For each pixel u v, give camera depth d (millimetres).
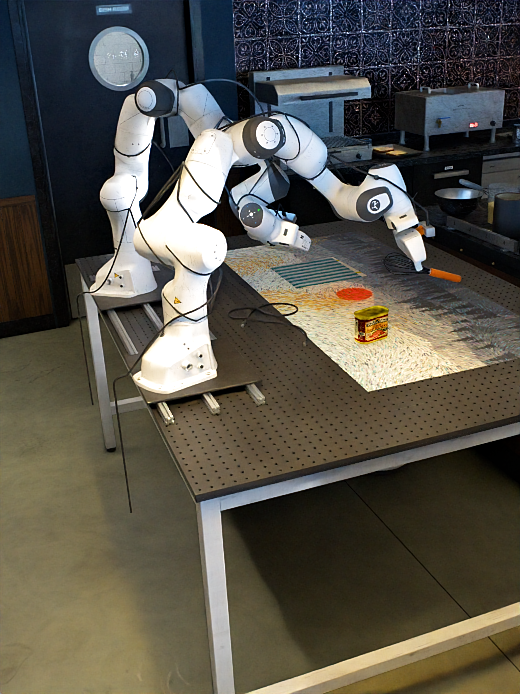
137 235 1876
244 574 2582
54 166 4382
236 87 4530
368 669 1927
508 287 2516
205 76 4438
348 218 2185
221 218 4798
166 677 2195
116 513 2925
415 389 1895
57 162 4380
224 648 1728
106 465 3236
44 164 4276
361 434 1712
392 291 2525
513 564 2565
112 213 2392
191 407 1861
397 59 4857
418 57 4904
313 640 2300
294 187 4219
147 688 2162
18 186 4271
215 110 2216
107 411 3250
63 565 2661
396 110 4795
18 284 4470
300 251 2968
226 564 2632
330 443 1683
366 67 4799
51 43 4137
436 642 1985
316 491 3000
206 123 2203
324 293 2535
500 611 2074
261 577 2565
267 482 1581
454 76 5055
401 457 1696
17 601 2506
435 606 2405
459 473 3068
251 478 1573
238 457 1648
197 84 2218
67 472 3199
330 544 2705
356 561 2617
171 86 2229
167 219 1846
